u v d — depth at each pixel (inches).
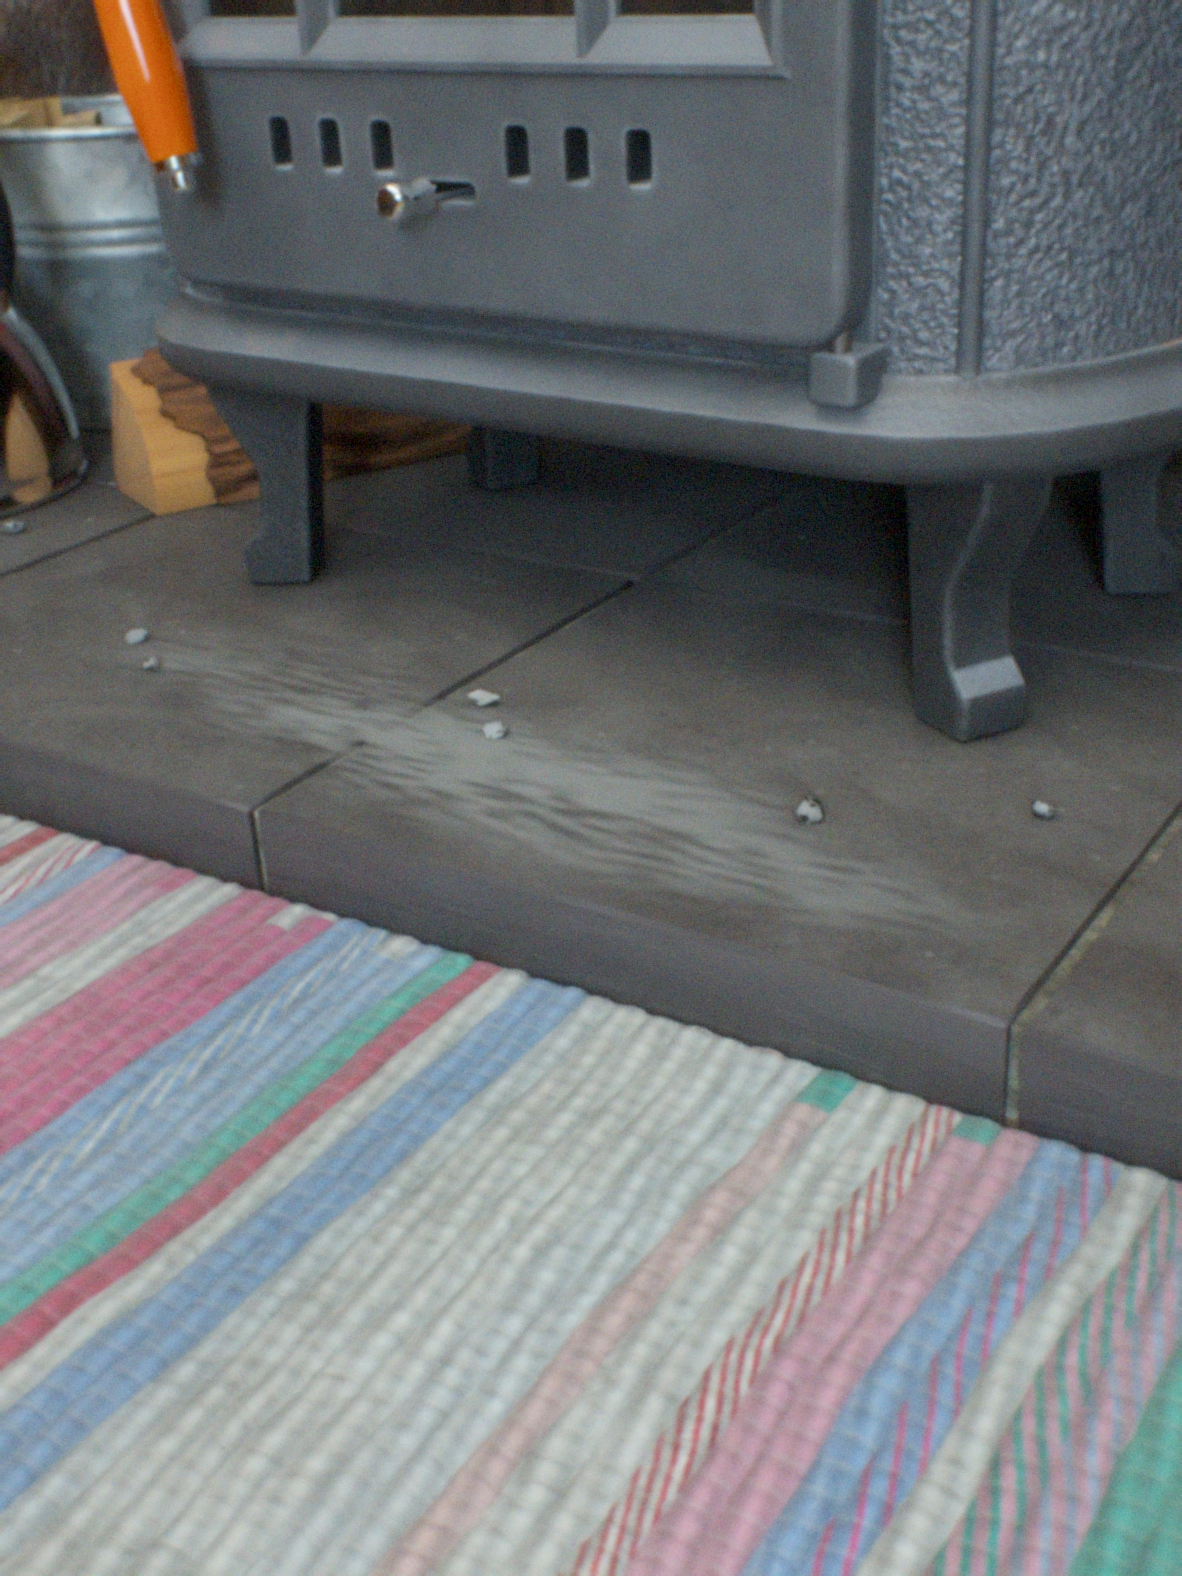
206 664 33.48
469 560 37.80
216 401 35.46
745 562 36.79
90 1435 18.67
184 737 30.66
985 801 27.02
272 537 36.56
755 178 24.85
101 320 46.65
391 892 27.12
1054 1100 22.00
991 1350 19.02
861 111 24.04
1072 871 25.07
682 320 26.39
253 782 28.98
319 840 27.55
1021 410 25.64
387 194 27.18
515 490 41.91
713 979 24.26
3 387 41.58
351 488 42.74
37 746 30.66
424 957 26.47
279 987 26.01
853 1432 18.11
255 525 40.64
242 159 30.13
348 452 43.42
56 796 30.83
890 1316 19.50
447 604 35.58
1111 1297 19.59
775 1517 17.29
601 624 34.20
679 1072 23.66
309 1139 22.77
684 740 29.46
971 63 23.98
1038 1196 21.10
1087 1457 17.69
